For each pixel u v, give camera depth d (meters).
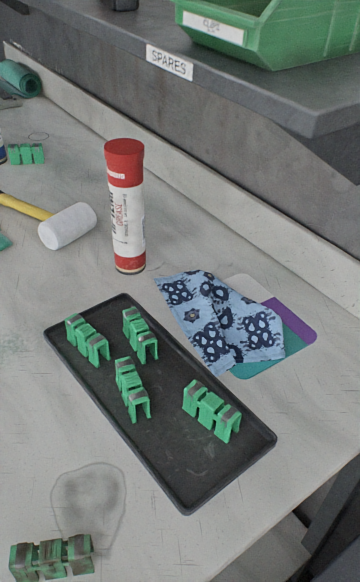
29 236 0.889
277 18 0.347
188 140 0.959
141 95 1.033
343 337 0.721
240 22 0.346
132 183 0.696
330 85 0.356
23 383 0.638
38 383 0.638
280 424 0.603
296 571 1.123
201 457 0.562
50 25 1.253
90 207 0.879
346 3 0.381
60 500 0.522
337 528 1.083
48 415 0.602
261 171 0.823
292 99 0.331
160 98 0.980
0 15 1.508
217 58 0.398
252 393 0.638
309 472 0.556
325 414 0.617
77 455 0.562
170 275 0.817
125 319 0.679
